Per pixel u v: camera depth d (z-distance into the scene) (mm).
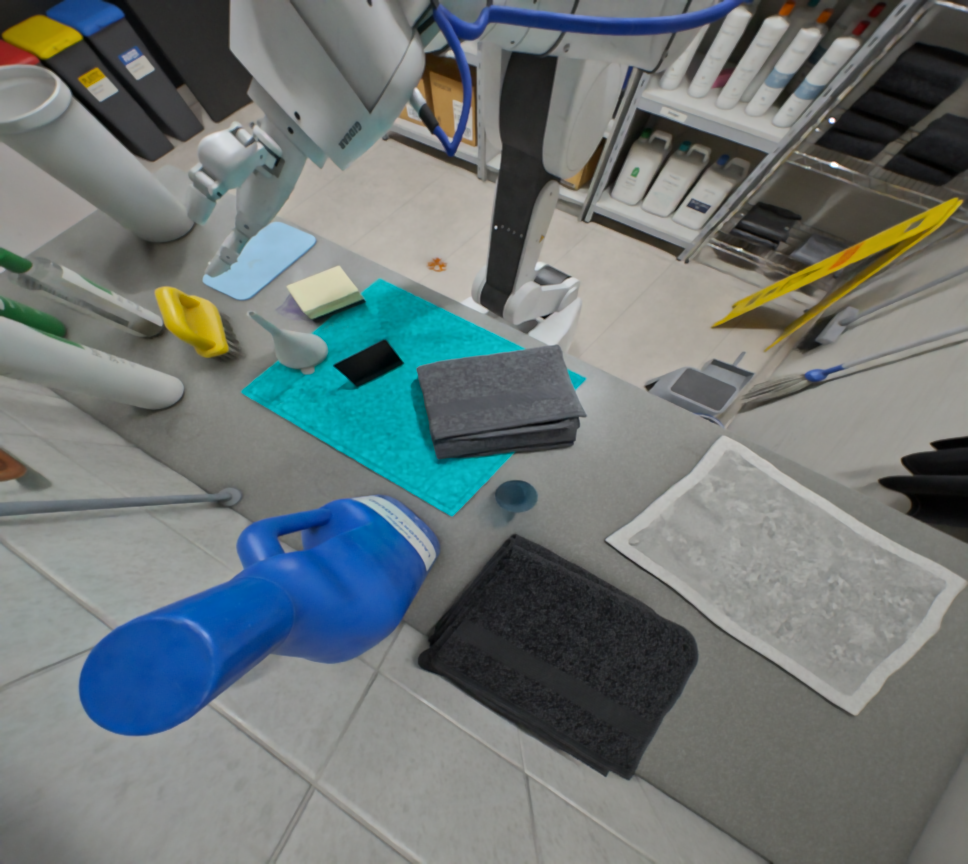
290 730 187
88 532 245
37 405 386
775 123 988
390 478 389
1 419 322
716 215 1260
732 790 311
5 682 142
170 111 1661
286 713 195
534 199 532
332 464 400
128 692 94
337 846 149
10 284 479
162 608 105
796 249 1321
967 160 868
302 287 431
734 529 364
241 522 381
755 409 1165
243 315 456
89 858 111
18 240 717
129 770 136
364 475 395
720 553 358
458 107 1430
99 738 141
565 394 357
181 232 487
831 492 377
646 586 357
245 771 157
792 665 330
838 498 375
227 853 129
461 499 381
